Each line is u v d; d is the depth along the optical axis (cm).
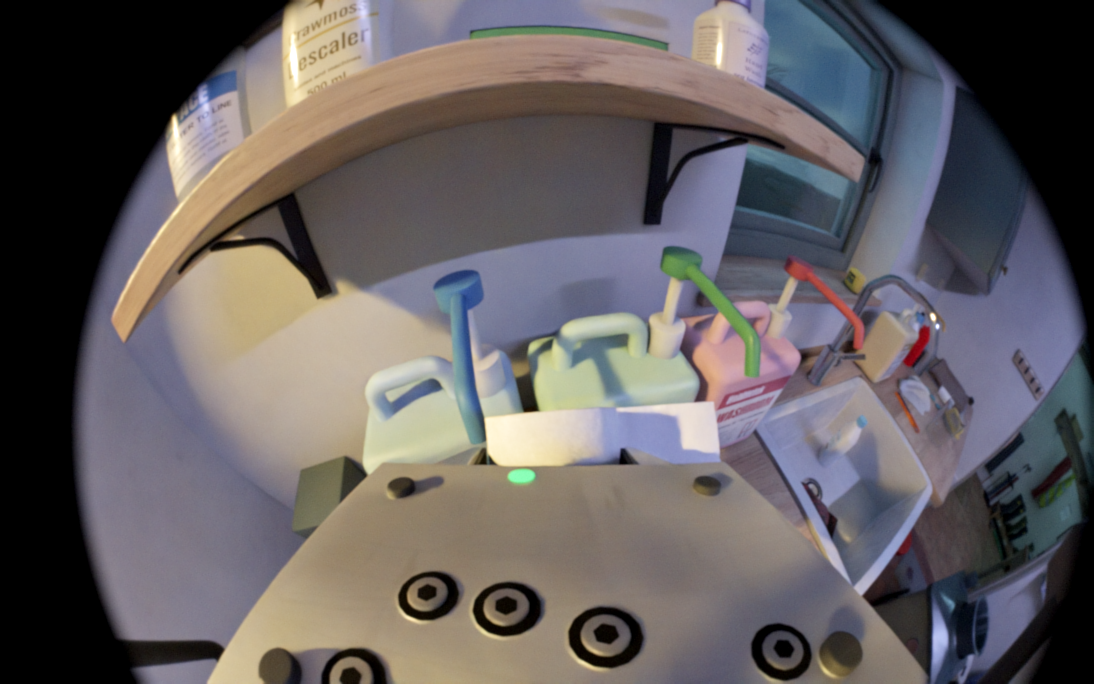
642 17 8.7
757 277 49.3
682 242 35.4
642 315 44.6
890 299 62.1
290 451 38.2
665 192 26.3
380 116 5.3
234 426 27.4
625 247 34.2
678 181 27.6
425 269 28.0
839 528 63.1
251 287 17.0
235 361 21.3
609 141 22.2
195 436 21.7
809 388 61.4
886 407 61.1
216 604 16.5
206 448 24.7
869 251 54.4
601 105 12.4
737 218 49.5
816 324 61.0
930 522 117.8
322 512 38.0
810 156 11.3
